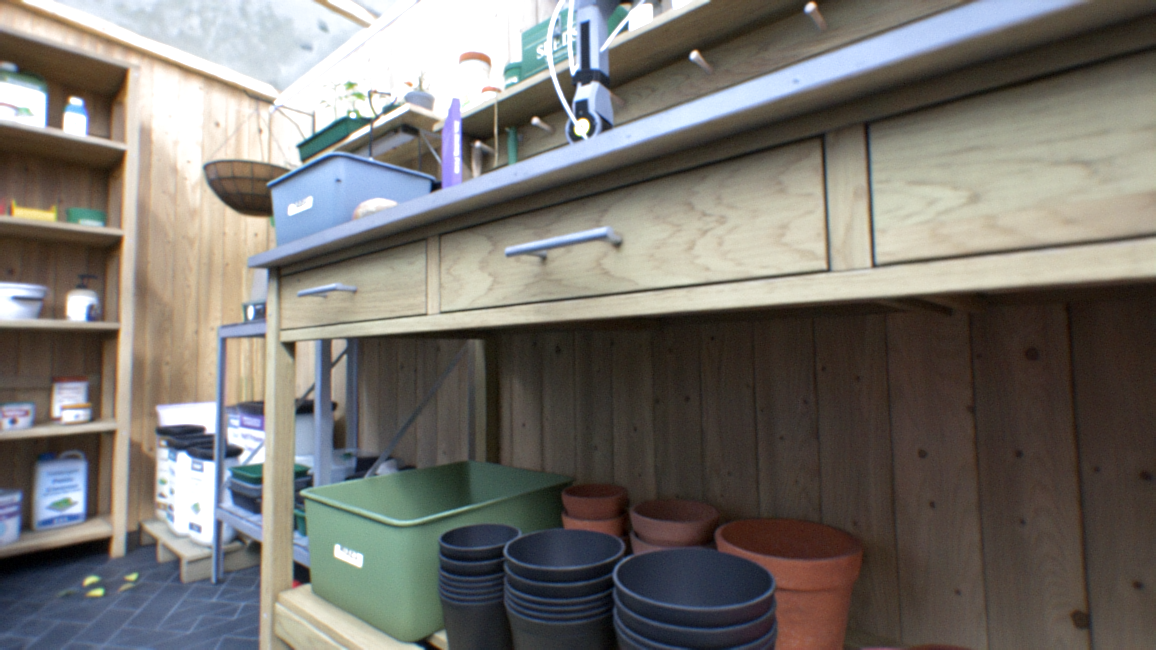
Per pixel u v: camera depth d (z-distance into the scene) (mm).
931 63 413
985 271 405
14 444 2185
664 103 1246
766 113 494
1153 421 778
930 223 429
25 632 1530
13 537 1975
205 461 1942
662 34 1157
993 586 889
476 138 1688
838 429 1047
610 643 788
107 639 1484
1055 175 381
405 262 909
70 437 2304
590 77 933
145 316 2512
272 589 1194
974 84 413
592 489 1223
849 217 467
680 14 1094
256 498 1717
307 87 2653
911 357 974
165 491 2236
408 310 898
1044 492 852
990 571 892
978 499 907
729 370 1195
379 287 960
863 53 424
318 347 1399
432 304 855
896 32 410
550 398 1539
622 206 623
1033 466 862
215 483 1862
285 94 2806
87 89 2391
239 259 2802
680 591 795
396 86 2127
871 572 1002
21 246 2227
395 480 1380
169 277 2583
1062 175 379
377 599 1022
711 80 1171
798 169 496
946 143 424
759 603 636
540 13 1621
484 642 883
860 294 459
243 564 1979
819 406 1071
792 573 800
